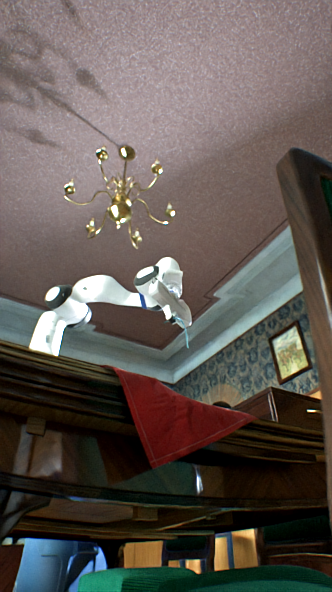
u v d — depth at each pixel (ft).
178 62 7.085
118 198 7.168
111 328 14.628
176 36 6.661
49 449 1.561
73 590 5.441
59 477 1.509
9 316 13.794
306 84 7.388
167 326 14.600
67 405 1.560
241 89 7.536
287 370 11.525
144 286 4.124
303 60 6.974
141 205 9.884
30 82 7.258
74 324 4.839
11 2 6.149
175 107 7.846
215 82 7.421
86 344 15.510
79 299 4.680
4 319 13.945
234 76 7.314
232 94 7.626
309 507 2.145
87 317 4.856
